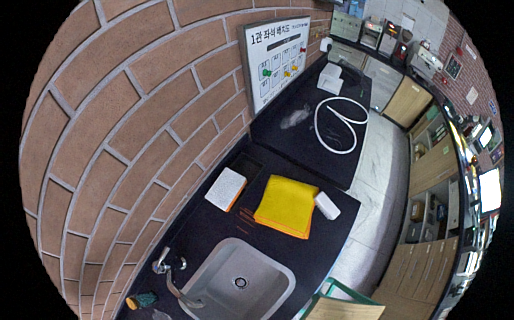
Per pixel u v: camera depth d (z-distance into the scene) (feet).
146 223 0.882
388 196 3.955
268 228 1.253
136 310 0.636
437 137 2.794
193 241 1.202
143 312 0.654
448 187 1.809
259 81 1.232
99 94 0.303
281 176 1.439
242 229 1.258
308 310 1.162
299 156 1.592
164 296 0.859
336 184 1.467
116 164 0.522
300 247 1.148
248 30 0.747
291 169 1.523
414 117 4.255
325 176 1.483
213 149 1.276
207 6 0.447
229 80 0.988
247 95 1.261
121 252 0.651
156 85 0.547
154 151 0.738
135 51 0.347
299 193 1.349
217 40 0.673
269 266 1.449
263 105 1.546
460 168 1.226
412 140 4.597
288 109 1.955
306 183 1.440
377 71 4.237
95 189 0.420
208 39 0.621
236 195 1.206
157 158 0.780
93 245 0.395
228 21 0.625
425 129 3.503
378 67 4.062
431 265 1.041
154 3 0.241
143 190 0.763
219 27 0.614
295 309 0.838
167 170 0.901
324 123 1.810
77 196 0.309
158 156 0.781
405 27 2.314
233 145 1.512
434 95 2.677
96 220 0.442
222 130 1.267
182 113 0.802
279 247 1.162
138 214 0.770
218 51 0.750
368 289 2.525
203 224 1.286
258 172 1.513
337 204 1.310
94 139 0.360
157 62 0.476
